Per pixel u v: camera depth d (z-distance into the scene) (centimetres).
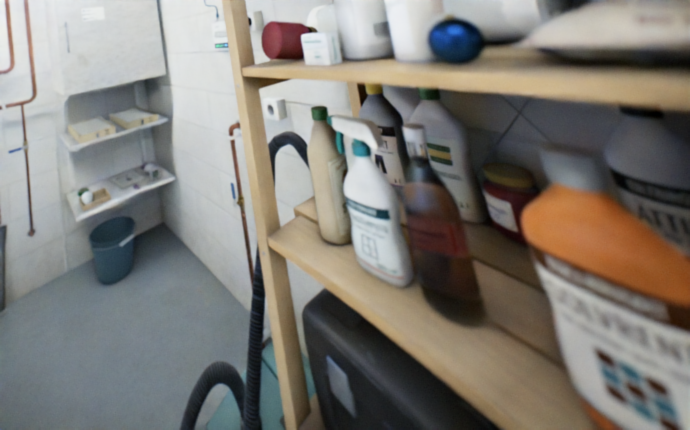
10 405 137.3
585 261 34.9
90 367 143.8
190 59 184.3
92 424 125.0
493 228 63.3
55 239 201.6
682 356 31.7
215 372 94.3
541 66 36.0
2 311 181.2
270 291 68.9
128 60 194.8
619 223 33.9
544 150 37.6
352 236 58.7
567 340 37.4
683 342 31.5
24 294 190.8
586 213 35.0
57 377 143.0
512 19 48.7
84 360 147.2
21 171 197.3
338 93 103.8
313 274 58.7
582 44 32.8
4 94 198.3
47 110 209.1
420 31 46.5
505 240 60.2
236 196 156.3
